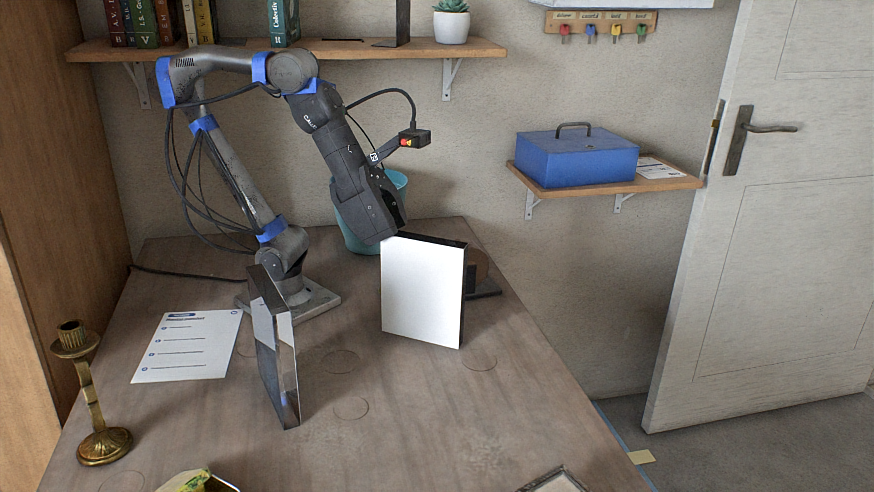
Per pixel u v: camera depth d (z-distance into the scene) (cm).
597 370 204.9
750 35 141.0
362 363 104.3
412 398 96.5
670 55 160.1
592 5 133.5
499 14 144.9
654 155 169.6
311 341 109.6
